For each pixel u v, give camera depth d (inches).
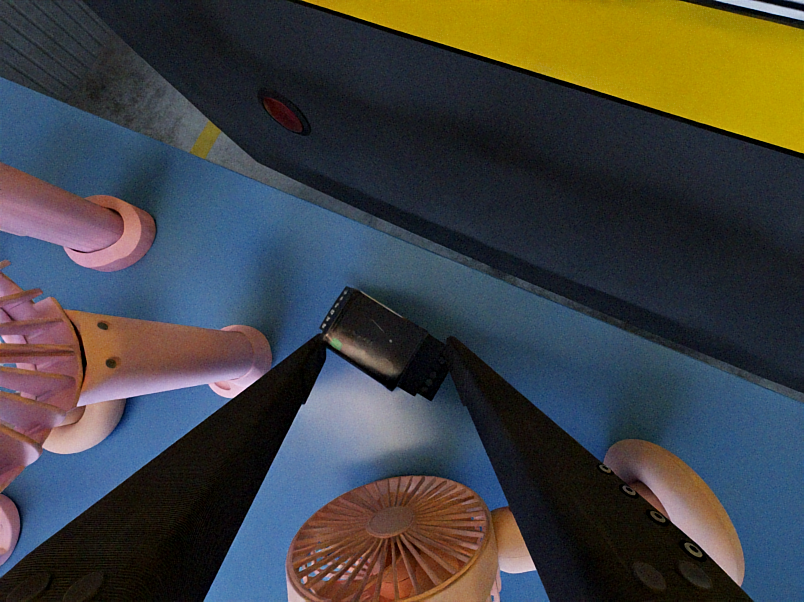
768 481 7.15
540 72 7.83
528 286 37.96
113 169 10.80
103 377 4.37
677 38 5.97
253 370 8.12
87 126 11.29
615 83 7.25
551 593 2.41
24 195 7.15
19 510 8.82
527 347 8.26
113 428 8.68
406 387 6.61
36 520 8.72
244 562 7.96
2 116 11.83
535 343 8.26
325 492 8.09
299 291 9.23
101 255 9.45
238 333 8.13
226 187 10.18
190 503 2.31
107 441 8.95
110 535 2.03
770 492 7.11
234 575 7.93
